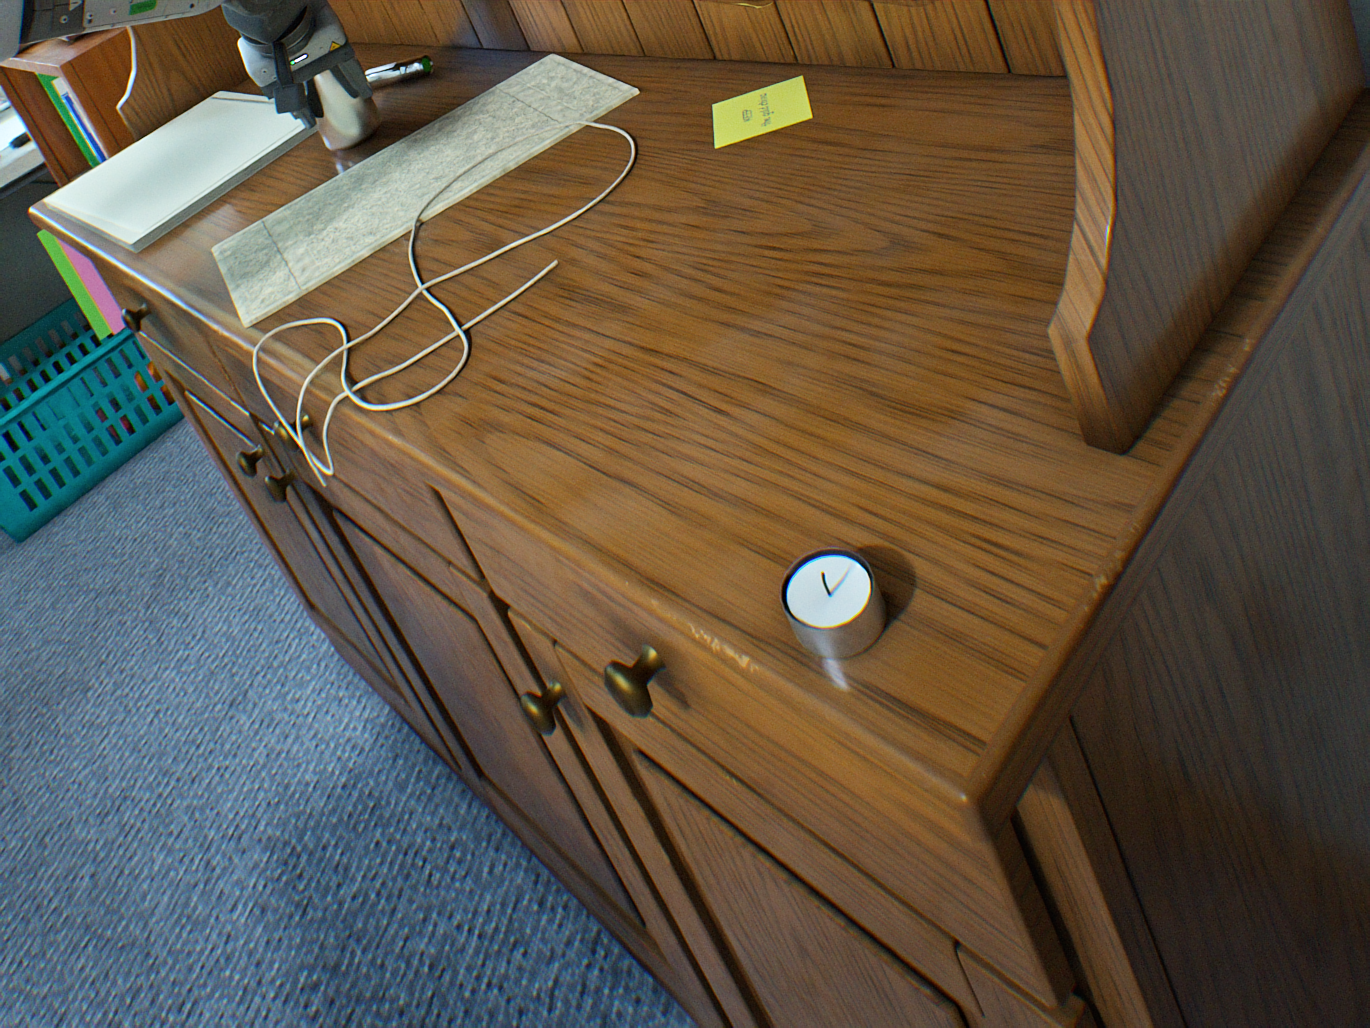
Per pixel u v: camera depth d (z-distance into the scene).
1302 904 0.546
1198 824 0.487
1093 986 0.484
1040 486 0.478
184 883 1.508
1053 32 0.746
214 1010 1.335
